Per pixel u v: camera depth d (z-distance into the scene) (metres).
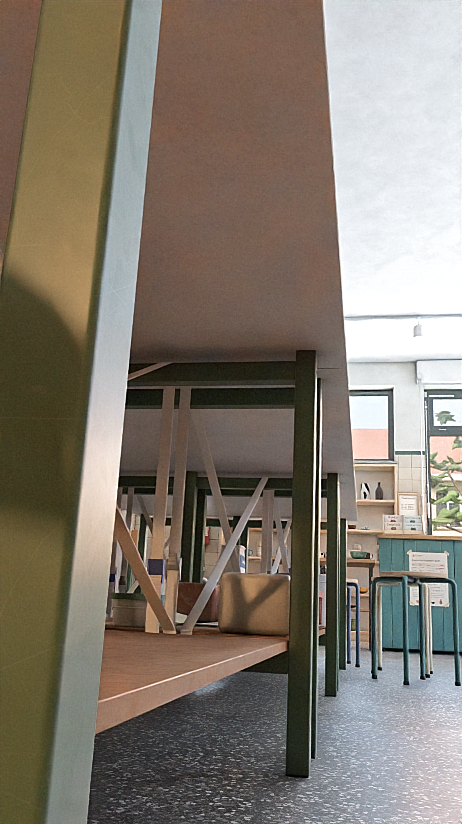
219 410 1.826
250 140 0.772
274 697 2.258
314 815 0.959
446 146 4.690
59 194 0.260
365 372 8.726
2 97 0.724
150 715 1.763
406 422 8.468
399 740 1.578
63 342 0.243
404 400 8.545
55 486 0.229
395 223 5.636
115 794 1.016
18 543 0.226
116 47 0.275
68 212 0.257
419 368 8.533
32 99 0.275
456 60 3.966
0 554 0.226
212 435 2.093
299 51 0.646
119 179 0.267
